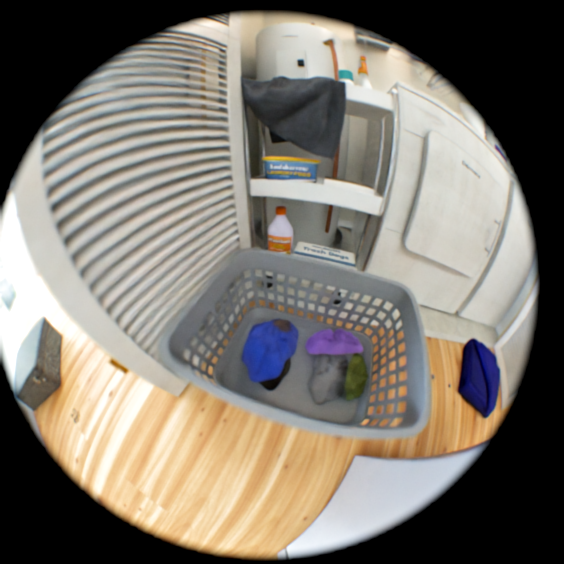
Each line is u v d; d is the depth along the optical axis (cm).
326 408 37.9
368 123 55.8
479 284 35.9
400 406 33.0
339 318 50.7
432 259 43.2
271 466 26.5
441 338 46.7
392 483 7.1
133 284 23.8
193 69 14.7
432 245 40.2
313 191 41.0
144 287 25.0
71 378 32.4
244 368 48.7
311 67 25.1
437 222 34.5
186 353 40.4
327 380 39.5
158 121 14.6
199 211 33.0
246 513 13.4
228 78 17.2
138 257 22.4
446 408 24.1
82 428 18.4
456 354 38.4
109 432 23.9
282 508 14.9
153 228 23.6
